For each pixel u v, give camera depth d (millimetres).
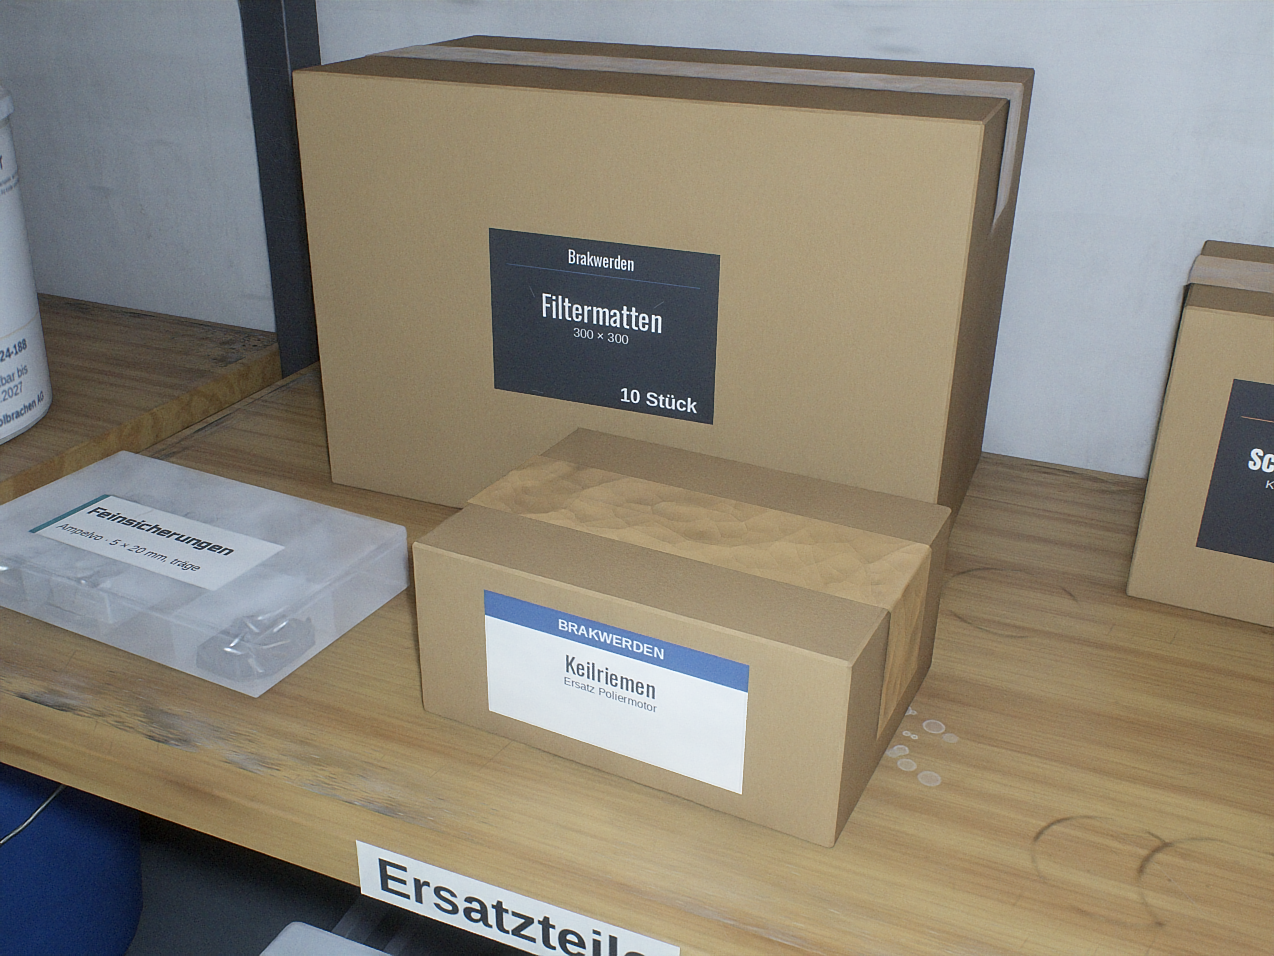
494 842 399
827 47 638
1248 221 593
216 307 867
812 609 395
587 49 635
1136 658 499
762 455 535
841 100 492
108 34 814
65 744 444
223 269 851
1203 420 501
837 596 402
